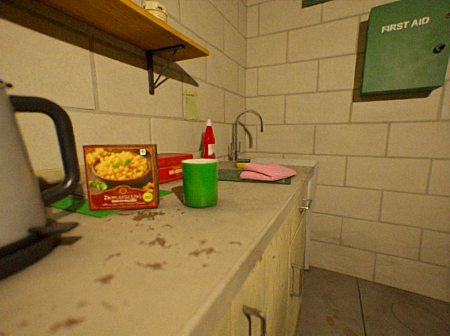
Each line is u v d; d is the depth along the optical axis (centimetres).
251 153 187.7
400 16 123.5
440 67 119.4
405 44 123.9
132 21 65.6
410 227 147.0
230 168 100.2
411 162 141.8
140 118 88.5
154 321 18.6
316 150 164.9
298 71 162.9
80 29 67.1
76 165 37.1
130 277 24.2
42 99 32.7
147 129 92.1
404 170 143.9
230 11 150.1
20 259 25.5
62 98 63.7
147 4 74.7
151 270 25.4
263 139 181.4
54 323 18.8
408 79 125.2
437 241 142.2
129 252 29.3
